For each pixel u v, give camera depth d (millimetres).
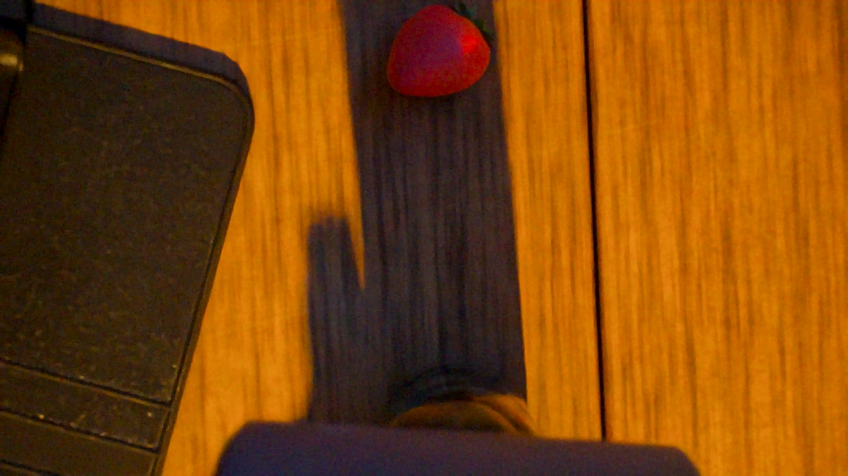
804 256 329
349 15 329
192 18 330
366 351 331
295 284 331
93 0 330
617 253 329
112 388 328
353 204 330
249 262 331
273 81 330
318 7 329
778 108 328
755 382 330
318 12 329
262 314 331
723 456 330
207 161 326
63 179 327
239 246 330
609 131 329
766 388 330
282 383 331
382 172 330
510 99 329
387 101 329
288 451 111
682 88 329
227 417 331
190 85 326
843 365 329
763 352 330
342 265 330
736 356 330
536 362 330
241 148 326
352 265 330
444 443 115
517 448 115
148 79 326
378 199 330
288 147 330
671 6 328
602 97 329
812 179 329
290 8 329
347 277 330
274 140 330
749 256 329
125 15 330
